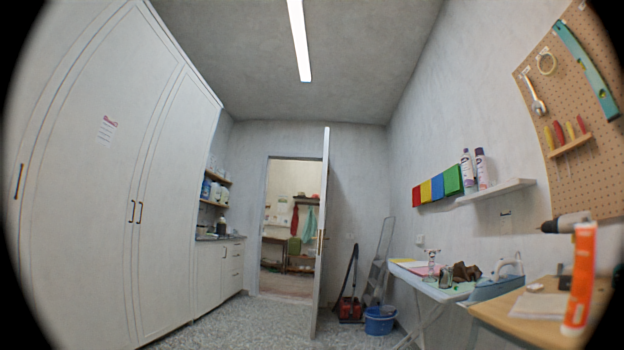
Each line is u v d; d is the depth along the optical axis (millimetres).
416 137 1793
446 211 1171
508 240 555
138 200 839
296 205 4520
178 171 1239
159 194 1034
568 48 167
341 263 2412
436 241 1245
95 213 516
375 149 2855
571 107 235
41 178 218
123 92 649
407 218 1905
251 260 2469
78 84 353
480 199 771
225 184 2814
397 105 2383
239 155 2942
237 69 1947
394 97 2271
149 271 846
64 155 340
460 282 620
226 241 2004
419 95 1673
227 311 1664
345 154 2854
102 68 465
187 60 1129
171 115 1101
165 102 1020
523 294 241
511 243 532
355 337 1407
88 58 362
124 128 706
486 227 732
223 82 2157
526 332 124
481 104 797
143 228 862
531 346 101
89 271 406
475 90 833
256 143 2984
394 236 2244
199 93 1390
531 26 313
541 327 107
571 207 246
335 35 1491
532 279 355
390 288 2039
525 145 502
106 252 547
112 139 629
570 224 196
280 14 1282
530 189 468
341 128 2982
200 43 1497
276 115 2947
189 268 1286
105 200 590
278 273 3851
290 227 4389
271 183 4795
